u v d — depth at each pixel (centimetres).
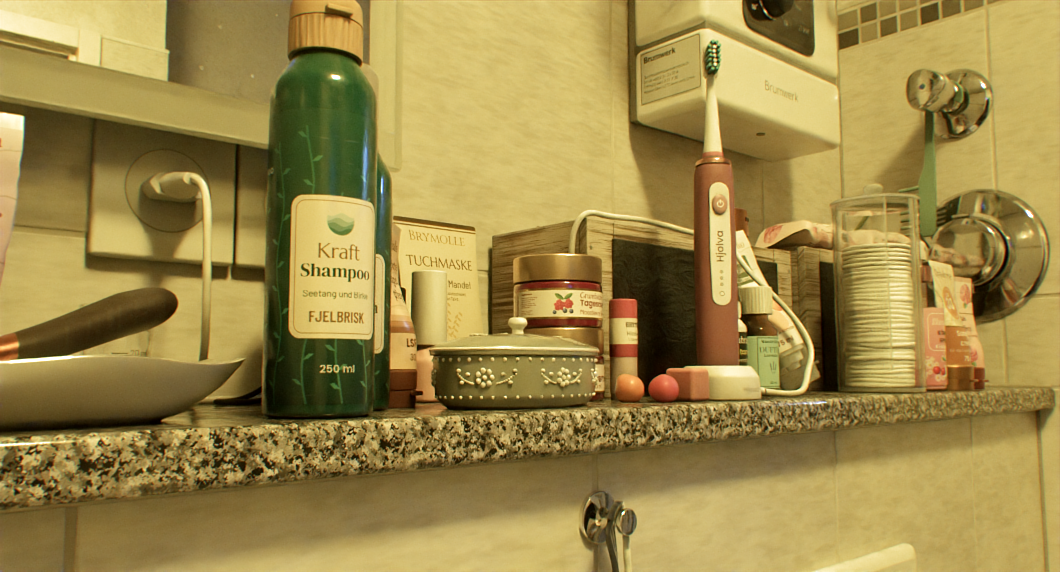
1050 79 91.2
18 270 45.8
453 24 67.5
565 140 75.1
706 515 50.8
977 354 84.0
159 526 29.8
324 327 34.5
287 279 34.7
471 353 41.5
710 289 55.5
